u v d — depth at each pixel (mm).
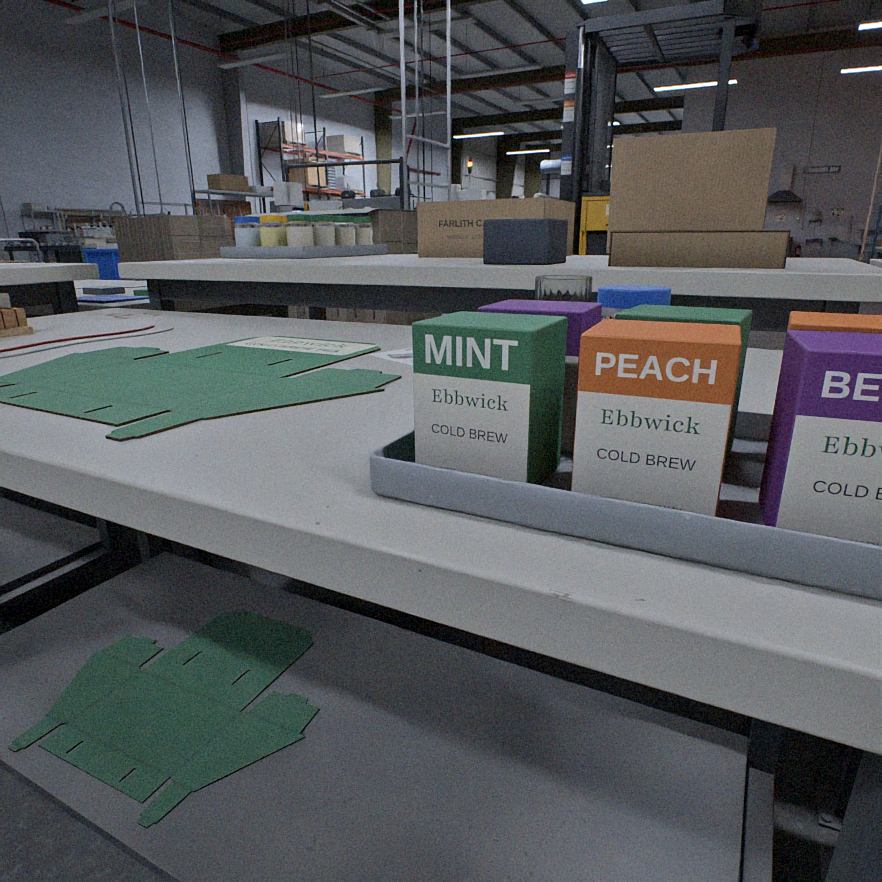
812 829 1003
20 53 13951
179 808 831
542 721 981
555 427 368
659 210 1256
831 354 248
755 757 905
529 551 292
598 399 301
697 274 844
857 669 211
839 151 19506
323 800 844
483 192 9574
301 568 329
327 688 1058
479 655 1139
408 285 1061
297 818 817
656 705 1283
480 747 931
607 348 292
